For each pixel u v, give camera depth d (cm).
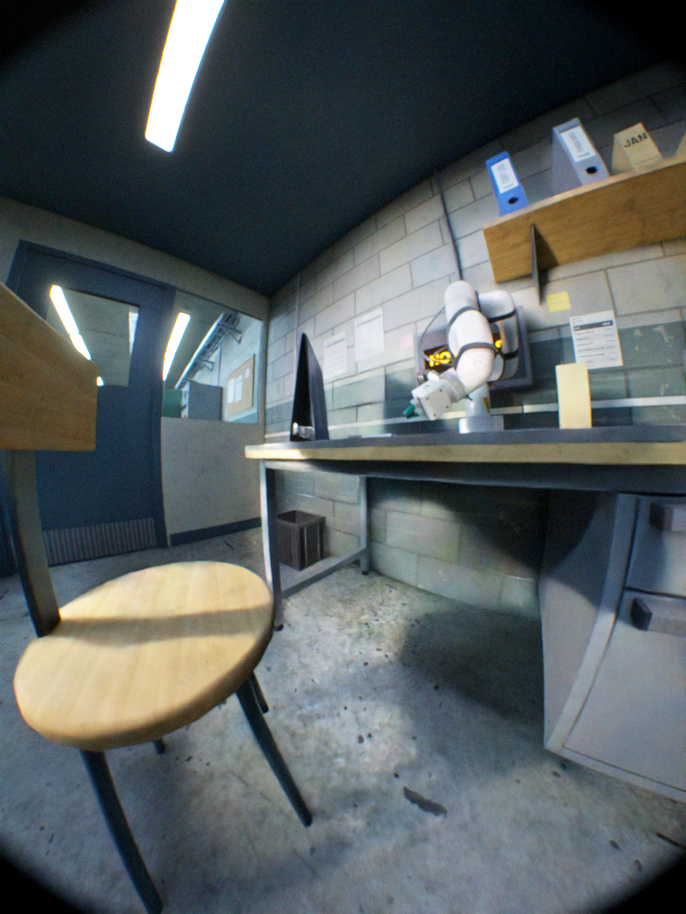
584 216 37.8
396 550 112.2
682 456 12.1
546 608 43.7
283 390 181.8
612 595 17.4
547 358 65.7
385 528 116.9
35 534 16.2
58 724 7.8
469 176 72.7
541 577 58.2
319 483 152.4
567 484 22.1
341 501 138.6
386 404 115.1
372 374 120.5
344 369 134.5
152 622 21.2
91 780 9.5
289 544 126.2
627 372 48.7
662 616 12.3
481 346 38.2
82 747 7.9
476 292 48.0
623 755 12.2
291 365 173.8
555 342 63.2
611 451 16.6
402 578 109.6
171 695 13.1
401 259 103.6
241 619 24.5
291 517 152.4
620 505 17.8
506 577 76.2
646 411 45.7
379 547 119.6
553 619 35.6
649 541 15.4
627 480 17.6
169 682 14.3
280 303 188.1
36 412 15.7
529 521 71.7
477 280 79.5
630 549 17.0
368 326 121.0
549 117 43.7
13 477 13.9
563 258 54.1
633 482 17.1
